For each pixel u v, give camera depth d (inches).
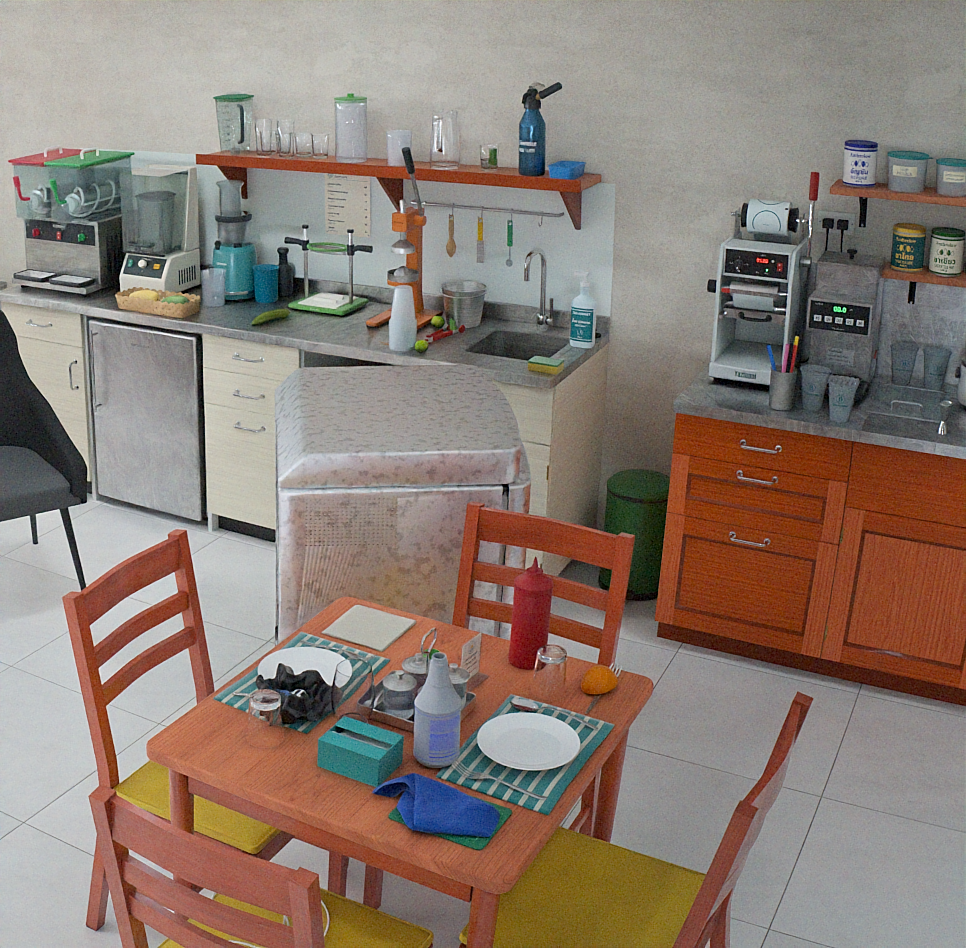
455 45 177.61
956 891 101.48
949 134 136.27
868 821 114.10
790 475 137.98
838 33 142.67
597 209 169.21
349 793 85.64
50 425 181.00
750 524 142.37
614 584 108.01
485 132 177.73
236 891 72.19
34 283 214.26
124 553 193.75
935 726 127.41
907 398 137.71
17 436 187.56
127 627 110.83
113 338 202.38
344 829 82.17
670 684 144.70
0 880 121.59
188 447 197.40
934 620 129.23
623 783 127.28
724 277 149.70
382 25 184.36
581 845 93.32
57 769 140.04
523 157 168.66
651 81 160.23
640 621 160.17
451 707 86.04
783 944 100.02
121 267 213.45
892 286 144.67
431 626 107.42
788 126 149.54
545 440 158.25
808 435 135.67
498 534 115.97
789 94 148.54
